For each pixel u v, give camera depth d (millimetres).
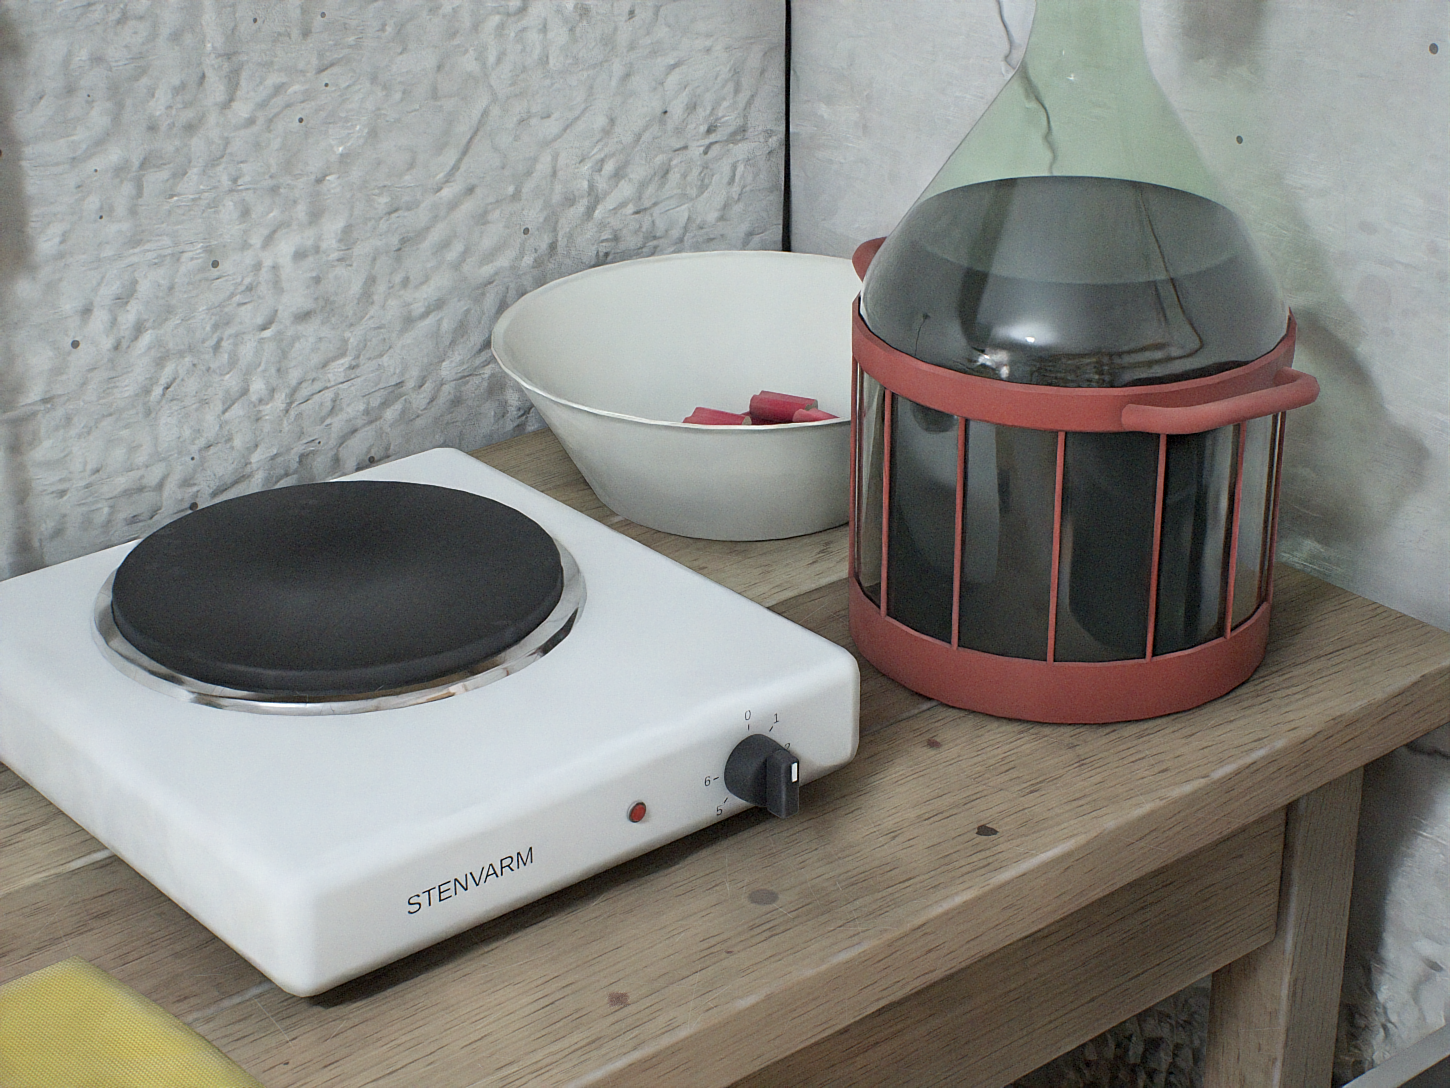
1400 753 1331
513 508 1192
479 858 998
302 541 1162
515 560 1144
